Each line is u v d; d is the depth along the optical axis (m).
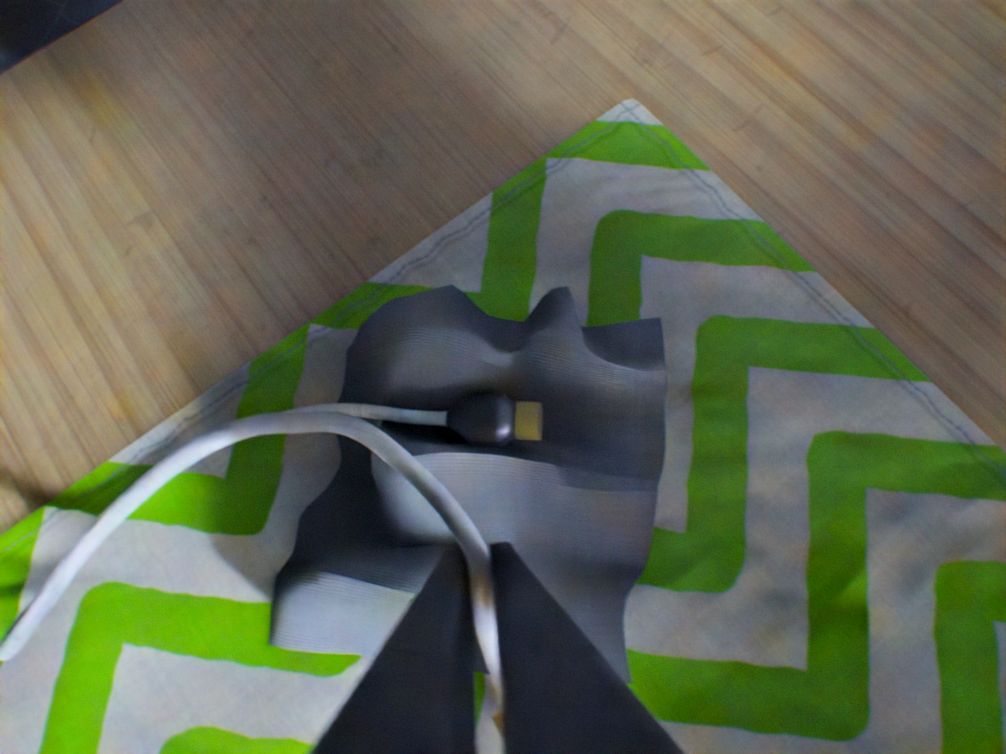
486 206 0.281
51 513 0.252
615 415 0.242
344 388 0.257
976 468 0.240
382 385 0.248
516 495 0.228
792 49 0.298
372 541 0.235
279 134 0.298
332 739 0.076
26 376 0.269
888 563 0.232
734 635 0.228
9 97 0.312
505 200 0.281
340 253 0.279
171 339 0.271
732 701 0.222
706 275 0.267
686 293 0.265
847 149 0.282
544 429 0.246
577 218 0.277
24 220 0.291
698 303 0.264
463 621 0.112
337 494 0.247
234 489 0.251
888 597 0.229
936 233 0.268
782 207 0.275
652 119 0.289
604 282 0.268
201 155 0.296
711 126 0.288
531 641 0.095
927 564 0.231
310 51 0.310
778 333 0.258
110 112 0.306
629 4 0.309
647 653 0.227
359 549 0.235
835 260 0.267
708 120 0.289
